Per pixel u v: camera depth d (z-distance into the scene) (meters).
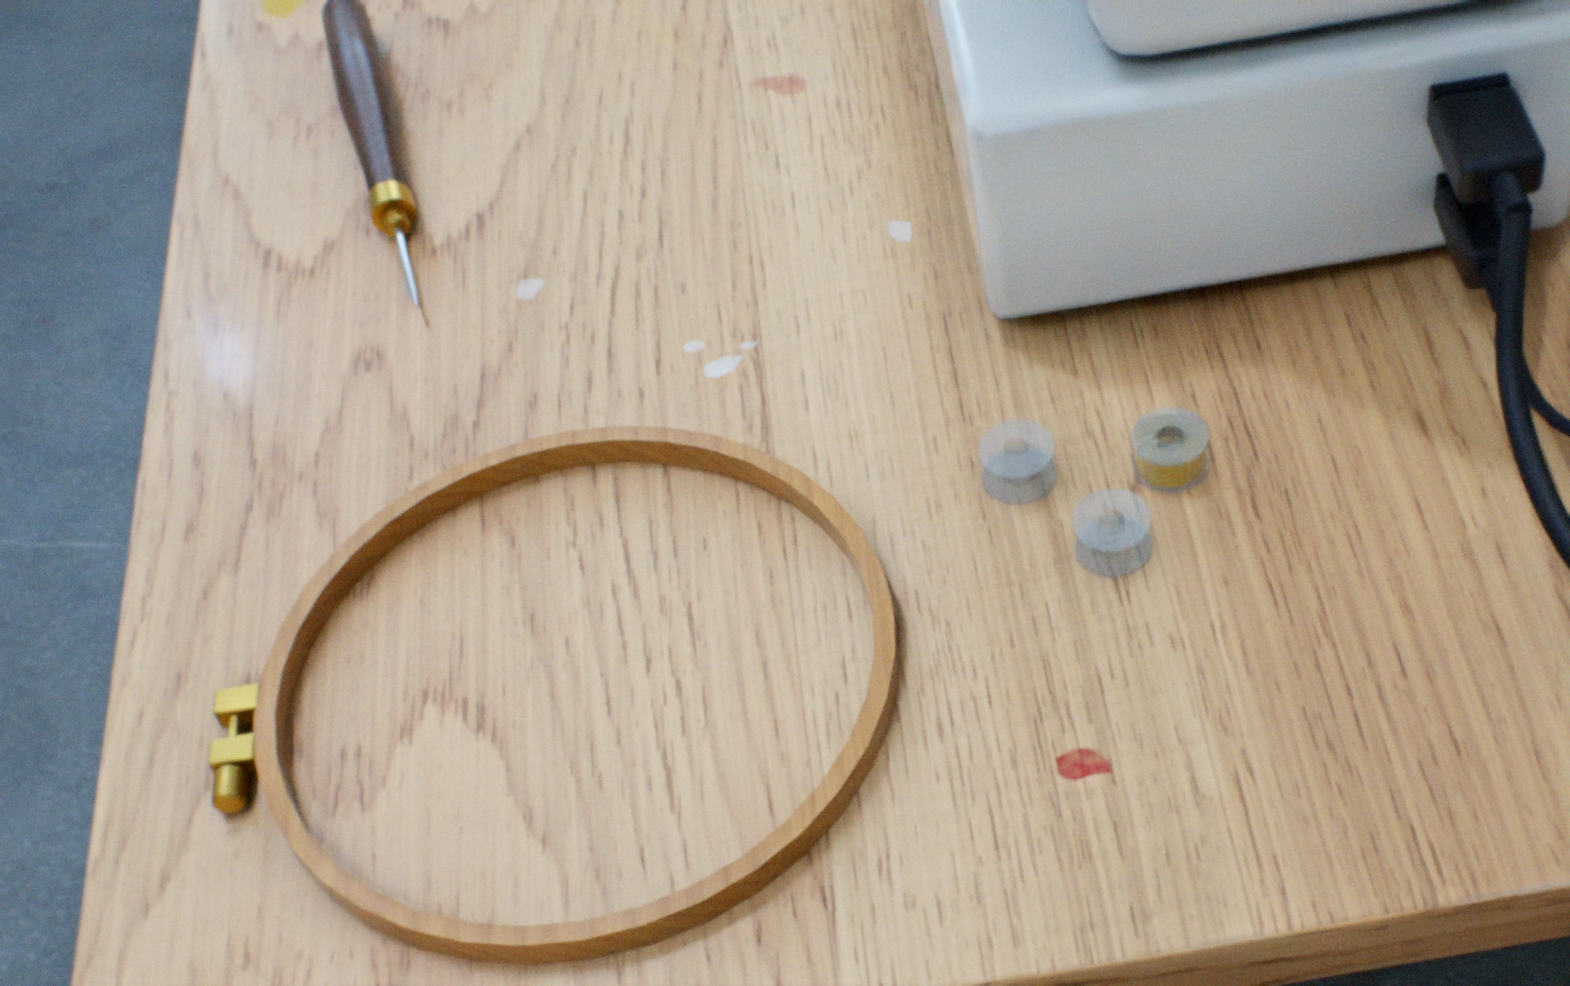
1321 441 0.584
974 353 0.617
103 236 1.880
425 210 0.681
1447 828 0.507
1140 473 0.581
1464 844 0.504
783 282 0.644
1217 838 0.512
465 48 0.730
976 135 0.562
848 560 0.575
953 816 0.523
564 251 0.662
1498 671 0.532
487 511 0.600
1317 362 0.601
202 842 0.541
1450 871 0.500
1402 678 0.534
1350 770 0.519
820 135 0.683
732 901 0.512
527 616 0.575
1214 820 0.515
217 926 0.526
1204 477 0.580
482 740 0.552
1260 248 0.602
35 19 2.090
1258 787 0.519
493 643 0.571
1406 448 0.579
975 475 0.589
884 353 0.621
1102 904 0.504
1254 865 0.506
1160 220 0.590
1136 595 0.558
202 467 0.622
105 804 0.552
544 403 0.623
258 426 0.629
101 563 1.644
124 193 1.913
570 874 0.524
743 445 0.592
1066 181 0.575
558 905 0.519
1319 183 0.587
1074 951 0.497
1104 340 0.615
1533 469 0.531
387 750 0.553
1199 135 0.569
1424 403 0.588
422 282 0.660
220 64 0.738
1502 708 0.525
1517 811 0.508
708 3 0.731
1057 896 0.506
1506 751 0.518
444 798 0.542
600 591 0.578
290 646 0.565
